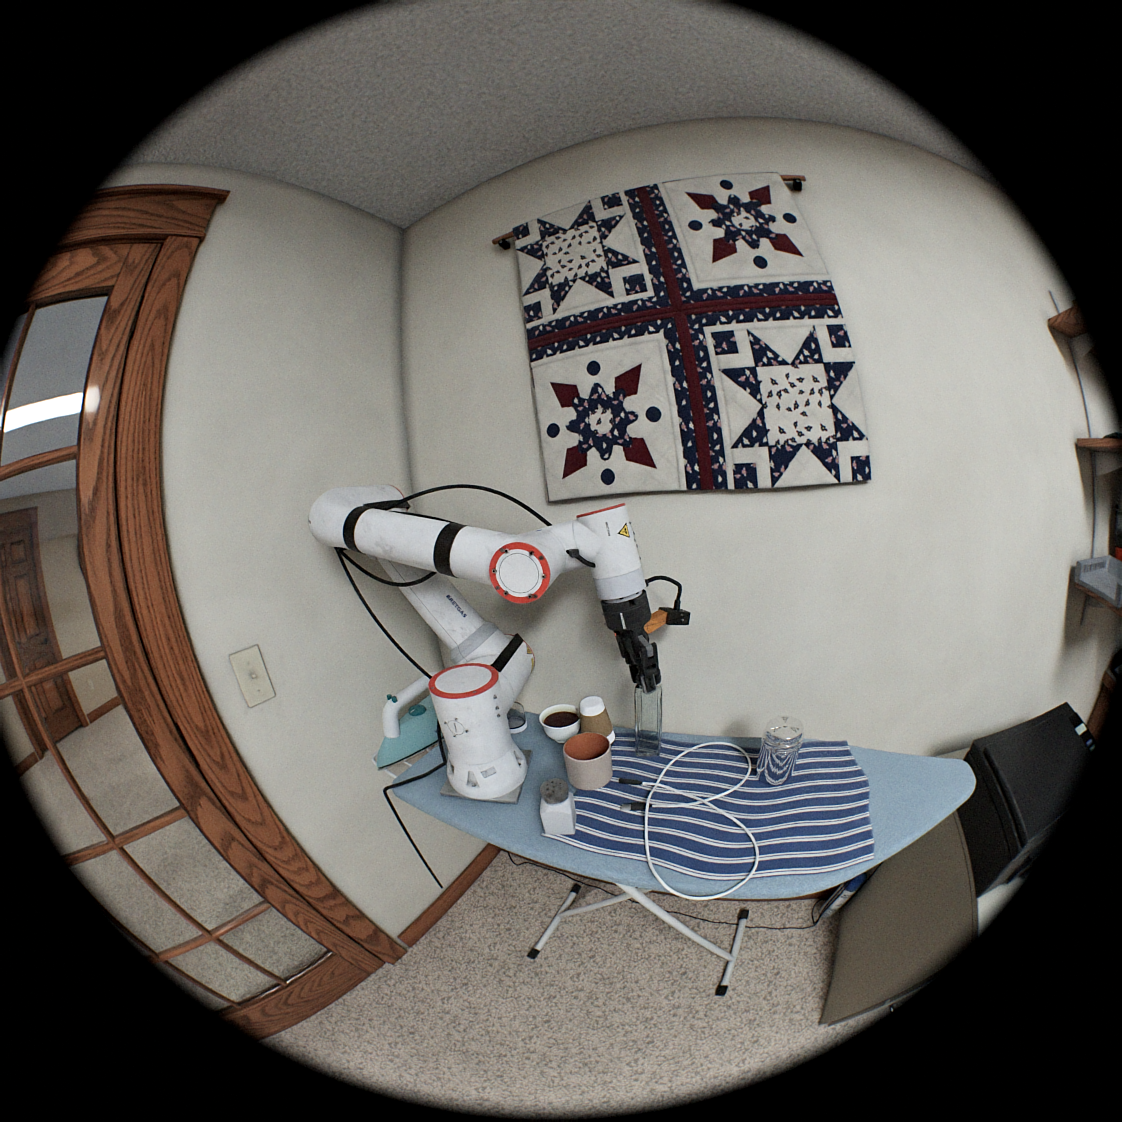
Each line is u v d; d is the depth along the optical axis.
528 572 0.452
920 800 0.246
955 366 0.311
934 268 0.256
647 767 0.563
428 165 0.534
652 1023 0.277
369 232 0.687
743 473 0.560
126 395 0.259
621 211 0.519
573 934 0.701
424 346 0.830
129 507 0.299
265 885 0.358
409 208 0.701
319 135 0.285
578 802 0.502
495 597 0.867
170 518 0.385
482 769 0.522
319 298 0.612
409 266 0.809
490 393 0.769
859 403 0.436
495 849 1.092
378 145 0.403
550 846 0.412
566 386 0.668
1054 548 0.200
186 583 0.412
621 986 0.456
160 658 0.336
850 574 0.510
